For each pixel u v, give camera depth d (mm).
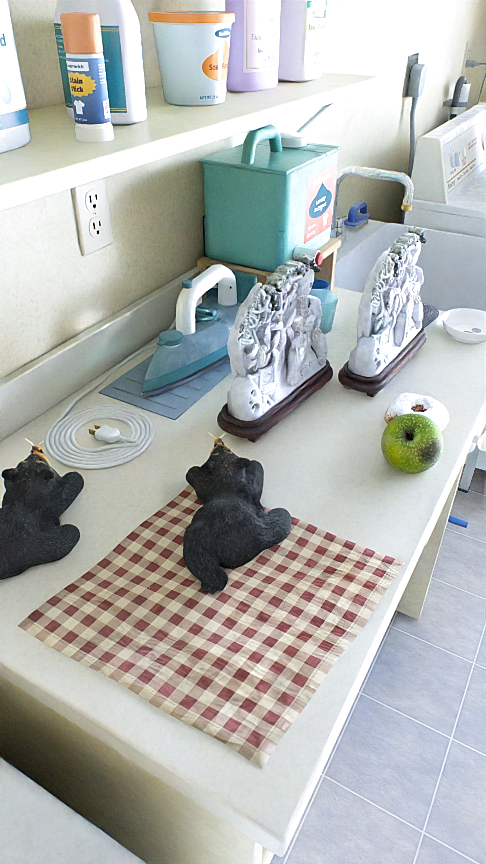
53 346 930
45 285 878
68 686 566
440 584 1802
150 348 1093
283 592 654
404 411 881
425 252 1804
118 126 680
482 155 2117
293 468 825
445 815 1299
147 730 533
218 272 1015
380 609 639
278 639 607
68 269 908
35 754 736
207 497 737
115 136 635
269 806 484
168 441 871
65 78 681
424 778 1359
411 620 1699
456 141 1851
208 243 1123
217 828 550
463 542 1940
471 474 2077
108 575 671
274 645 601
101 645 600
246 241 1079
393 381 1009
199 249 1200
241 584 662
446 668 1580
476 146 2046
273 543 694
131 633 611
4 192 481
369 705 1496
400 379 1015
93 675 575
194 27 736
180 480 802
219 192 1056
